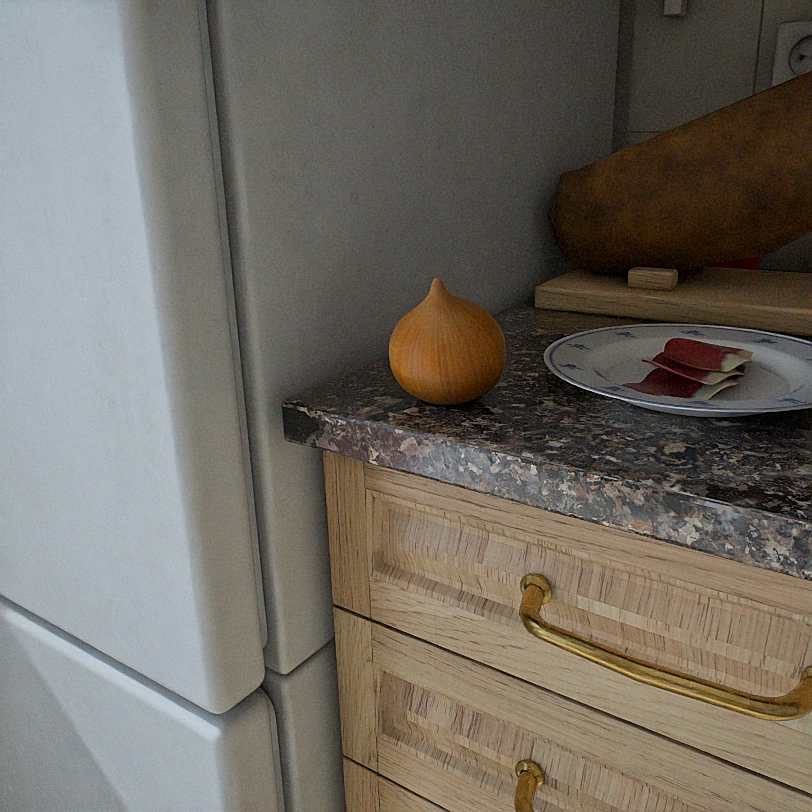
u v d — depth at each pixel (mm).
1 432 608
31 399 567
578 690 497
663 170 674
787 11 826
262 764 592
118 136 432
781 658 416
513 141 736
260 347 516
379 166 583
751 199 650
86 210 467
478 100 676
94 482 550
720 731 447
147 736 613
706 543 380
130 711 617
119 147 434
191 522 500
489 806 573
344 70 535
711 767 457
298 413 516
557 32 769
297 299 537
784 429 452
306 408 511
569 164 840
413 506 534
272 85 486
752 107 634
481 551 515
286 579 578
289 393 546
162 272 448
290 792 637
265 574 574
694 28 881
